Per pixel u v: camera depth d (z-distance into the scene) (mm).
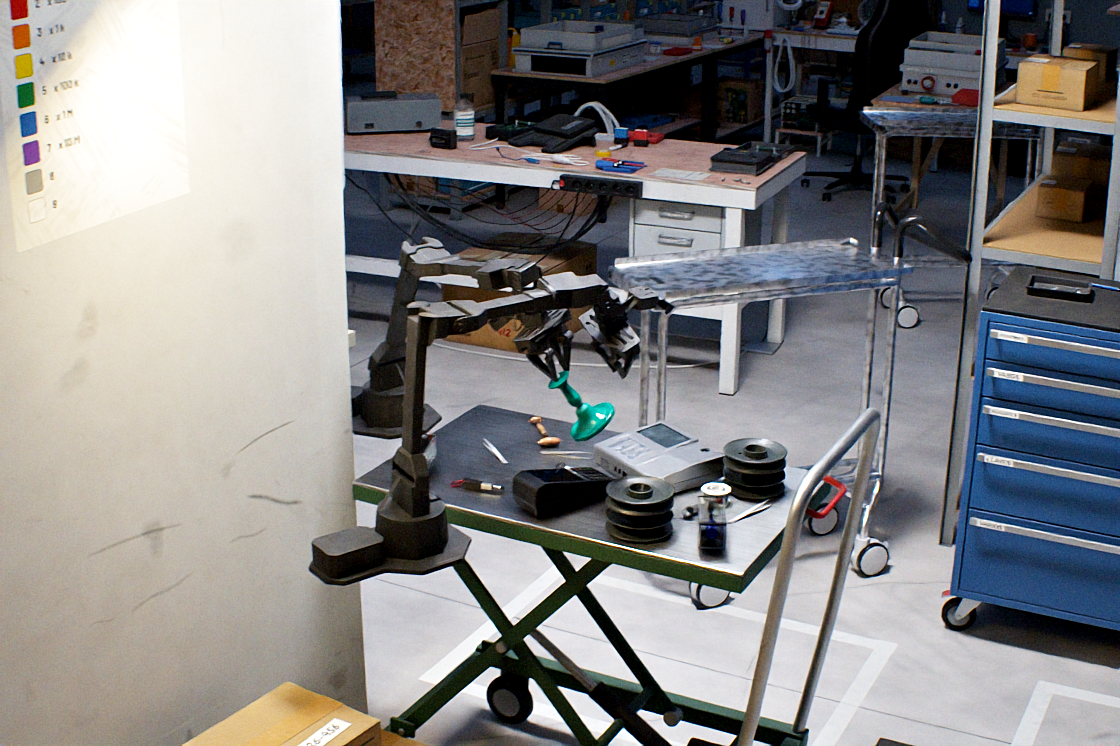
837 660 3877
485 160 5858
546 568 4383
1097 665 3815
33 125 2254
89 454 2497
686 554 2689
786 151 5943
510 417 3321
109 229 2452
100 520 2547
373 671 3823
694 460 2956
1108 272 4032
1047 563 3768
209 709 2908
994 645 3932
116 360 2522
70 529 2482
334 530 3211
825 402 5678
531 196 8904
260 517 2966
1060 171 4793
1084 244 4219
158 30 2468
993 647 3922
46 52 2249
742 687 3756
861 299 6959
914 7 8415
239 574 2932
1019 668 3815
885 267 4099
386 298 6931
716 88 9432
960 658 3872
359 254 7663
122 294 2508
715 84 9407
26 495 2375
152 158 2514
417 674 3813
